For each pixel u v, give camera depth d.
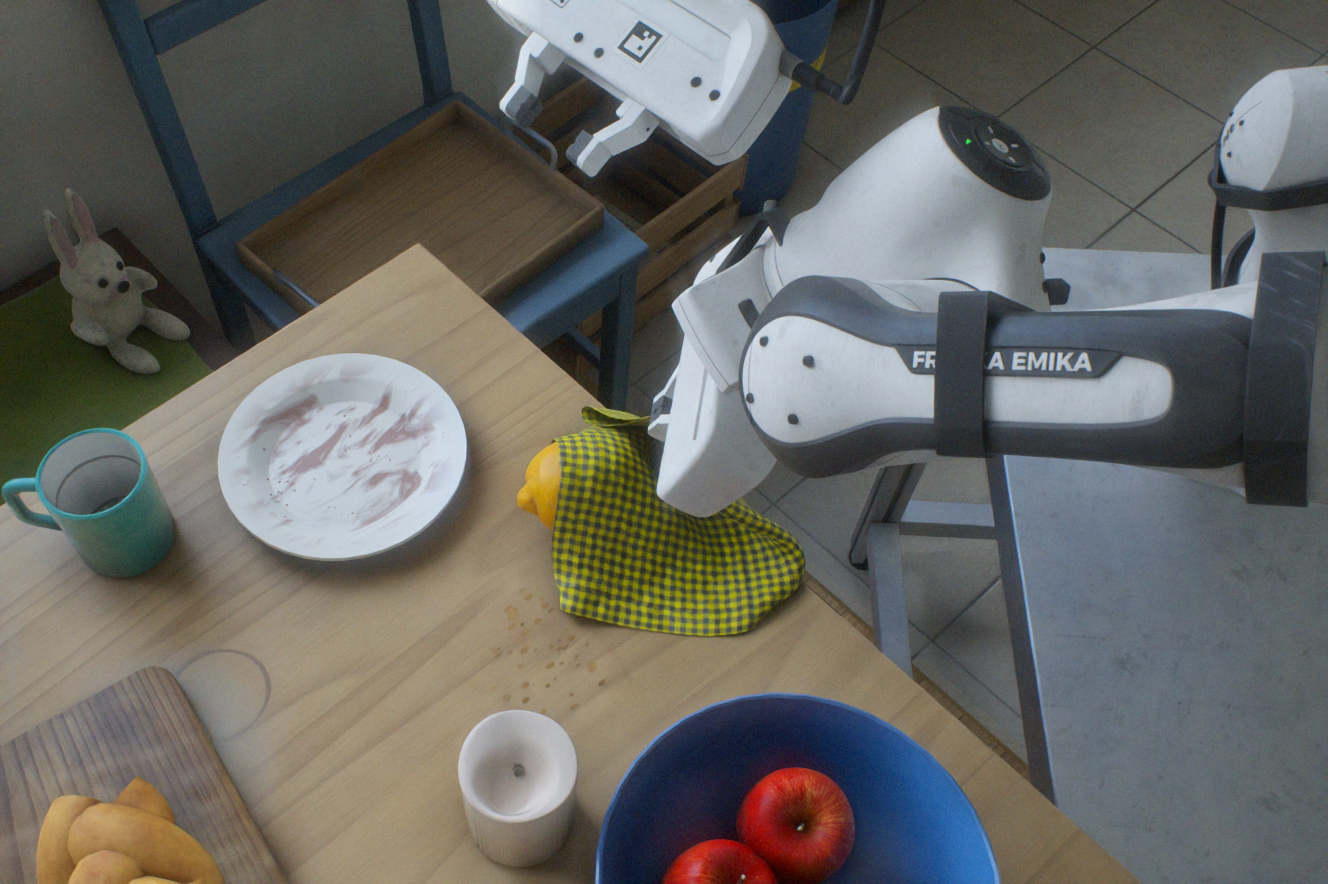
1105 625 1.083
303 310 1.485
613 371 1.751
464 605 0.976
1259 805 1.001
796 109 2.020
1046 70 2.381
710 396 0.773
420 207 1.588
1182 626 1.082
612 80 0.713
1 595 0.983
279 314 1.507
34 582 0.989
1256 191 0.902
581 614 0.961
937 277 0.668
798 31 1.869
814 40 1.908
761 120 0.698
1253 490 0.497
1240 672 1.060
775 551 0.987
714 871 0.791
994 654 1.764
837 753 0.872
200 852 0.817
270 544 0.980
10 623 0.971
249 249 1.535
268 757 0.914
